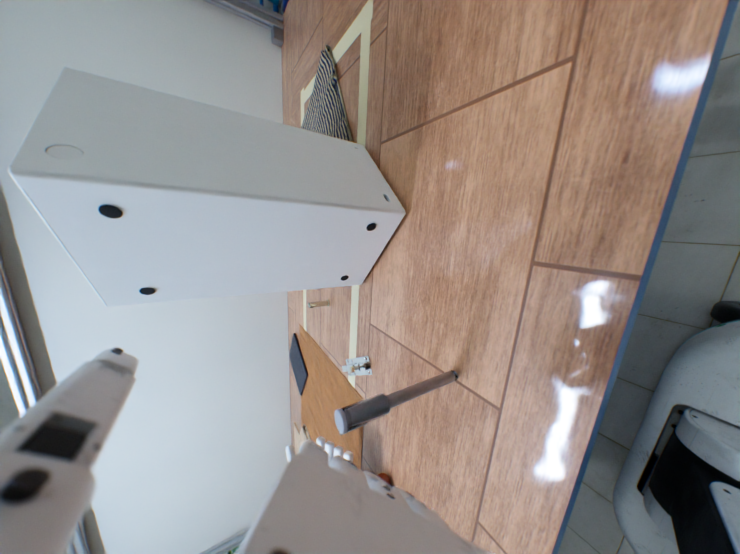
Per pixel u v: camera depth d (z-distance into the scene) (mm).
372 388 408
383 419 386
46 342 580
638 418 717
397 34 291
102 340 632
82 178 153
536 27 172
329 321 547
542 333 184
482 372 230
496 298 213
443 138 247
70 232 175
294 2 575
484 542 243
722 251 575
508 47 188
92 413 55
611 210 147
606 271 151
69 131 168
